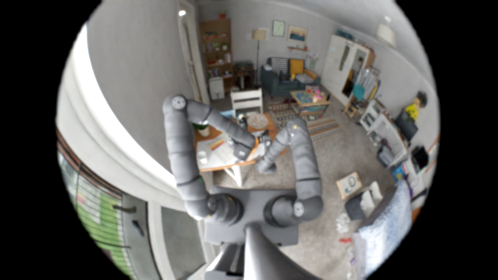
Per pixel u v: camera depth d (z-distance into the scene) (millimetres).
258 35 2030
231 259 187
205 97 2370
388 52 955
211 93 2575
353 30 1723
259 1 1601
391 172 1153
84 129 111
